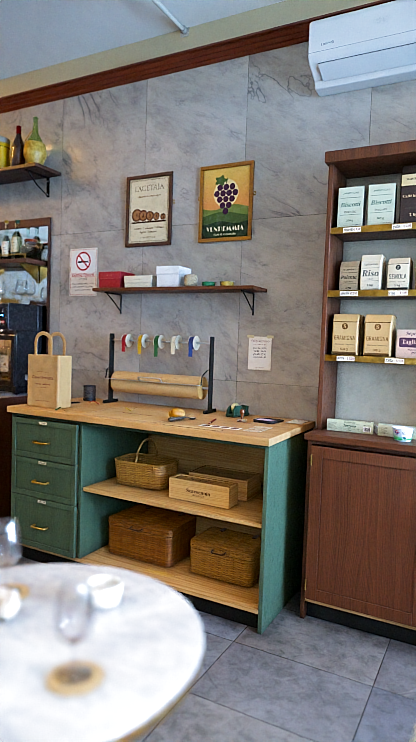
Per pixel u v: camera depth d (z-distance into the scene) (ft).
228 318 10.419
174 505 8.751
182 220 10.825
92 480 9.825
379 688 6.864
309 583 8.384
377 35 8.253
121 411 10.013
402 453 7.729
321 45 8.659
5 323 11.718
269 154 9.910
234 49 10.062
